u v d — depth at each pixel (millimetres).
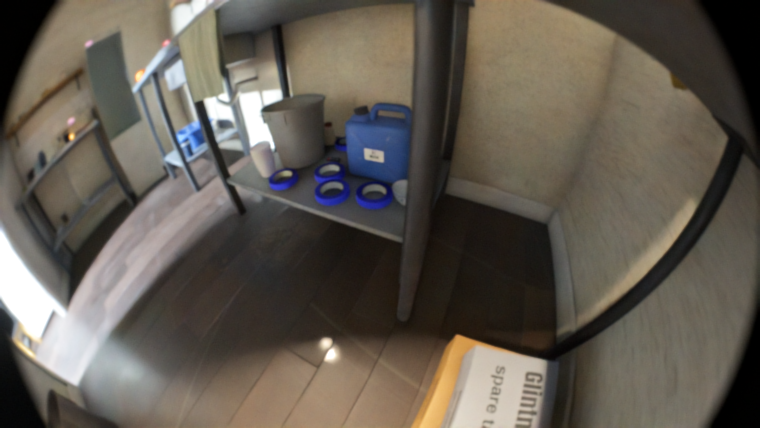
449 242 872
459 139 910
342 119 1096
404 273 461
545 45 488
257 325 621
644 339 181
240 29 623
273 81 1088
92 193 892
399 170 728
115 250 806
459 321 632
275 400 452
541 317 601
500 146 840
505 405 287
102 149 744
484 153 896
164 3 758
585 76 471
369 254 840
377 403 466
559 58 490
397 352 573
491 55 619
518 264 773
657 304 179
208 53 335
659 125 204
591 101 513
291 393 474
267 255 837
